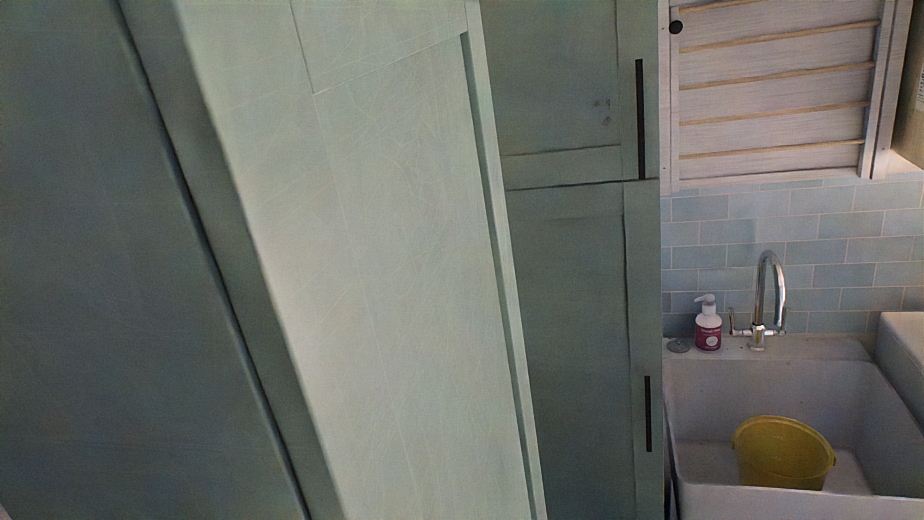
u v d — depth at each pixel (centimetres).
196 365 21.1
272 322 19.4
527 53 94.8
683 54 143.9
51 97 17.4
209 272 19.0
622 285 109.0
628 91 92.6
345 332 23.7
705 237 163.9
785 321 161.2
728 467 167.2
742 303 169.8
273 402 21.1
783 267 161.9
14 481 28.6
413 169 35.0
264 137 18.8
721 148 151.4
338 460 22.6
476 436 46.7
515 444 63.0
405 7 32.7
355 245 26.7
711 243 164.2
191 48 15.7
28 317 22.5
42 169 18.8
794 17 134.4
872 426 152.7
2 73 17.5
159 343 21.1
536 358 121.7
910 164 142.5
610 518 136.8
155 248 19.0
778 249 160.0
